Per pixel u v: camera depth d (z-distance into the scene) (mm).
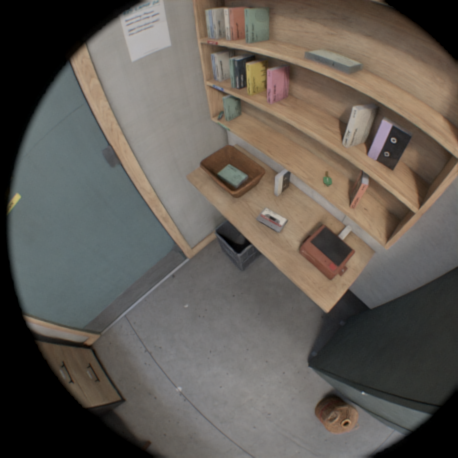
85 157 583
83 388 736
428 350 342
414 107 301
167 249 1330
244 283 1510
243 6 408
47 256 630
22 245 491
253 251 1419
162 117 736
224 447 912
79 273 843
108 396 885
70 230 688
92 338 1185
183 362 1229
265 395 1132
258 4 394
